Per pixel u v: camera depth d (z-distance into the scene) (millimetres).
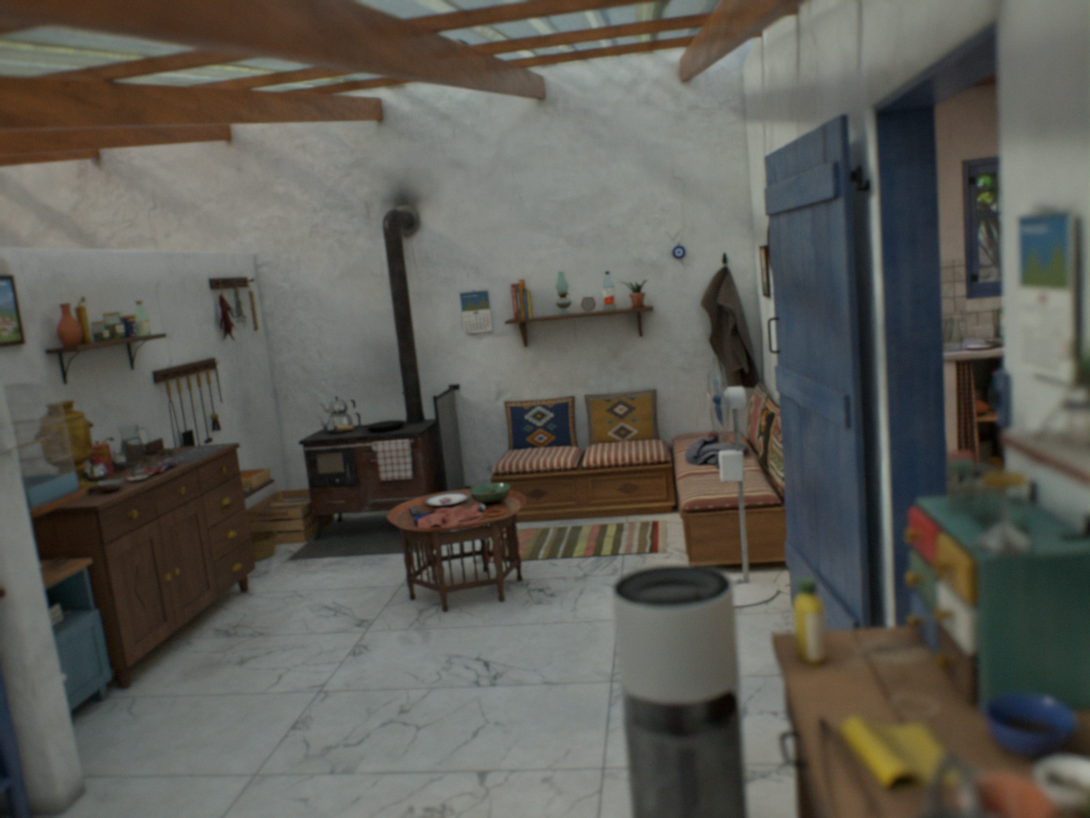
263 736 3240
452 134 5948
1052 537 1454
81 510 3589
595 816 2570
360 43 1964
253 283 6213
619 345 6049
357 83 4955
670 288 5943
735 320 5764
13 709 2787
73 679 3459
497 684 3477
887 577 2882
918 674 1600
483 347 6168
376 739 3140
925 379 2750
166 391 4939
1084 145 1360
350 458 5642
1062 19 1393
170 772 3045
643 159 5824
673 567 1844
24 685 2767
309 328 6300
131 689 3755
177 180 6236
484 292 6087
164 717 3466
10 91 2421
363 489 5686
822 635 1664
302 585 4907
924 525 1641
